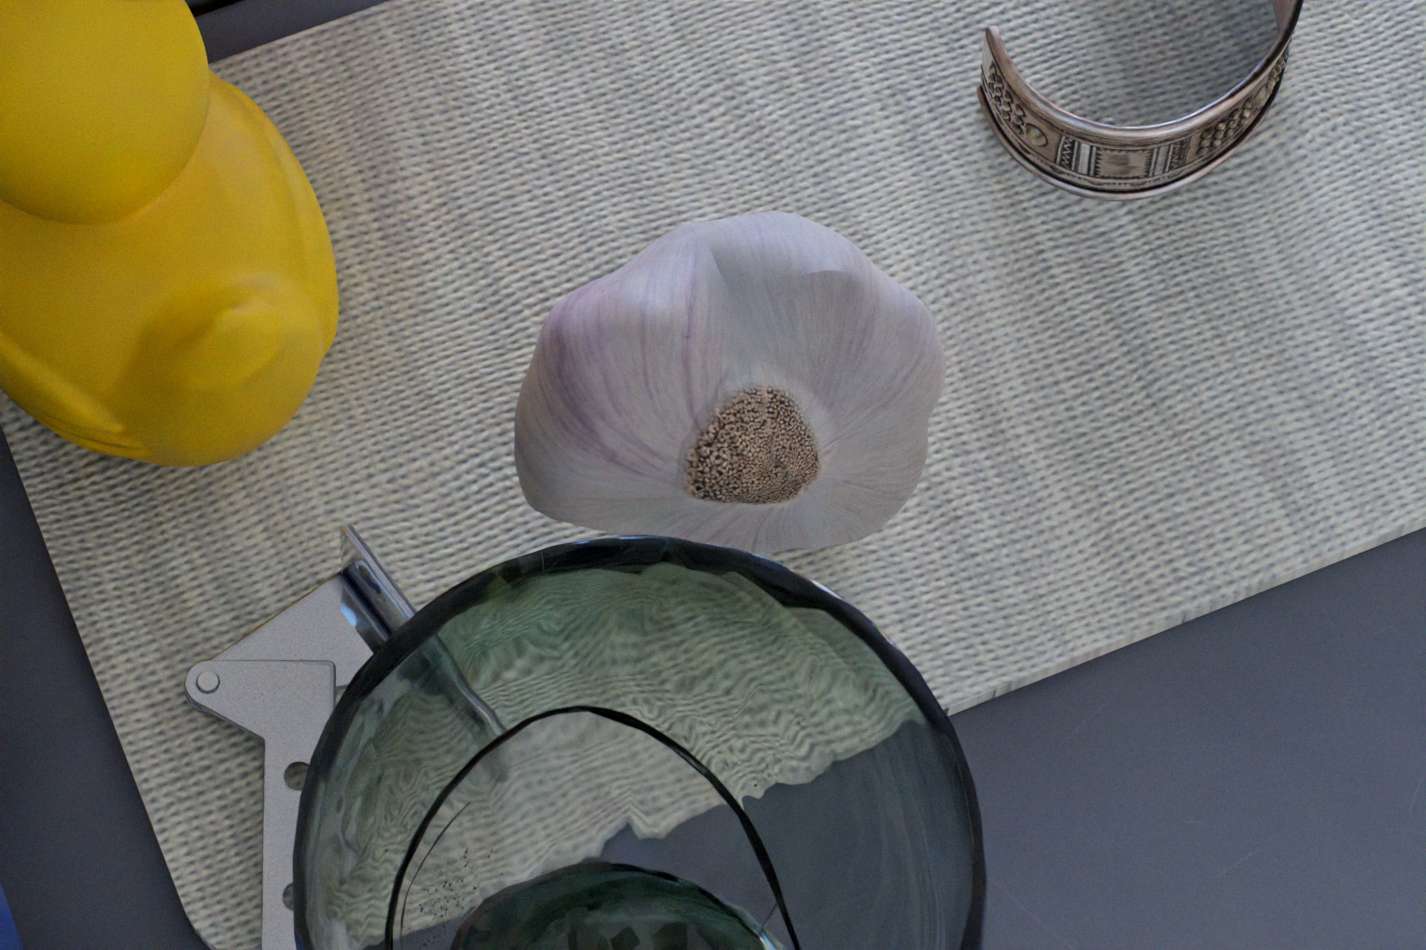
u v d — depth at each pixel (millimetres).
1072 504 660
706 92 694
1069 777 643
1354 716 648
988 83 684
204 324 609
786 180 686
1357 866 636
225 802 635
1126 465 663
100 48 596
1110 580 653
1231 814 640
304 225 644
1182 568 655
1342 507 660
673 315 614
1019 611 651
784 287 618
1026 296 677
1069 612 651
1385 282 679
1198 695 649
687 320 615
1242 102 675
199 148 638
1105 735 646
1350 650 653
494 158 687
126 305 627
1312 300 677
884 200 685
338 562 653
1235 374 671
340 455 662
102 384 629
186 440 626
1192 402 668
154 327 625
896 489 636
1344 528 658
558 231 681
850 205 684
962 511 659
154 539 655
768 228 626
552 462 619
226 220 633
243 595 651
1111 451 664
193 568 653
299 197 647
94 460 661
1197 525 658
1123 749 645
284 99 692
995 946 630
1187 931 631
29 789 640
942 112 693
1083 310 676
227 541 655
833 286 617
